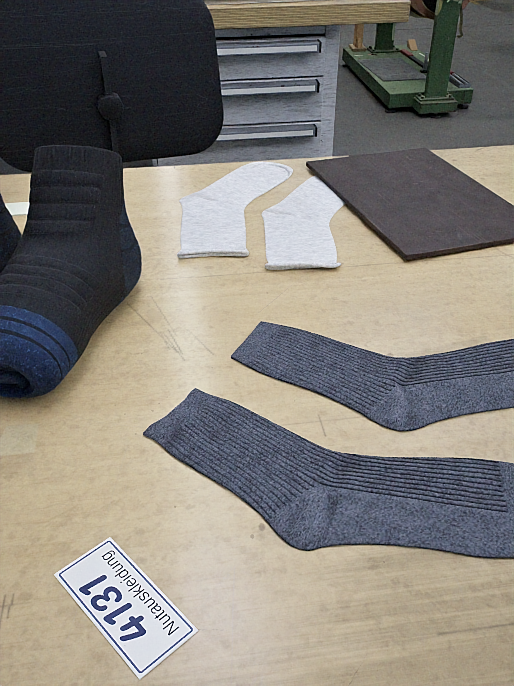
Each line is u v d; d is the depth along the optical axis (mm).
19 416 483
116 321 579
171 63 1182
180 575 378
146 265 656
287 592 369
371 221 710
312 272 644
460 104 3770
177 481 433
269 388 507
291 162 866
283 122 1895
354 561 385
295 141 1920
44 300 479
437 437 465
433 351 543
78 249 516
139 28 1143
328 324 574
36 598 367
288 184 810
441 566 382
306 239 692
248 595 368
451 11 3374
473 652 342
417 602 364
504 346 543
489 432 469
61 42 1118
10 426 475
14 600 366
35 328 465
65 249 512
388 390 501
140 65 1169
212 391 504
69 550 392
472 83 4132
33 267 492
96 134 1200
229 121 1861
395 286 623
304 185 803
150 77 1183
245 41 1750
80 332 497
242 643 346
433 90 3586
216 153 1907
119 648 343
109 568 381
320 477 431
